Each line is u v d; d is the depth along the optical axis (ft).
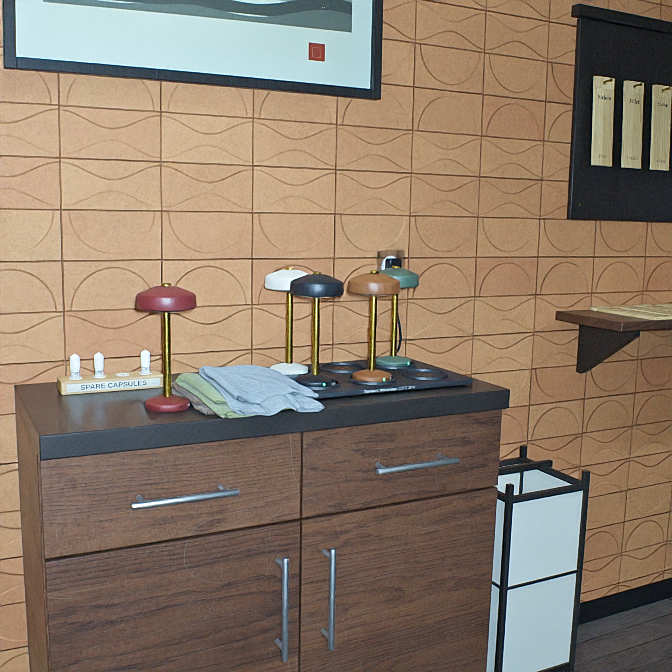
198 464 4.471
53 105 5.020
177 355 5.624
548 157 6.847
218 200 5.596
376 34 5.876
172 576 4.496
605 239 7.276
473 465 5.353
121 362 5.453
